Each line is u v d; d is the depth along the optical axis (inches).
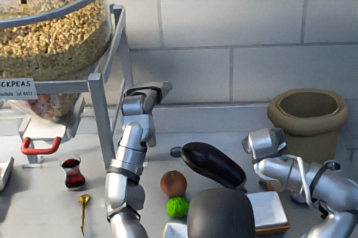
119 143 40.94
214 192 33.03
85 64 41.05
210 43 58.02
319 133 52.44
